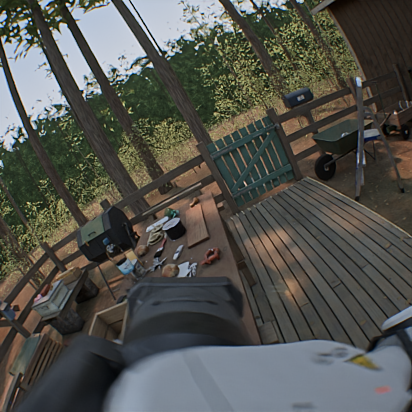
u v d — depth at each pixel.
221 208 1.744
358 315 1.030
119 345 0.089
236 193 3.090
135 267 1.274
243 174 2.997
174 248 1.425
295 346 0.067
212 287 0.203
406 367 0.075
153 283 0.205
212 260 1.094
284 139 2.836
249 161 2.968
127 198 3.127
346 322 1.048
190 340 0.084
